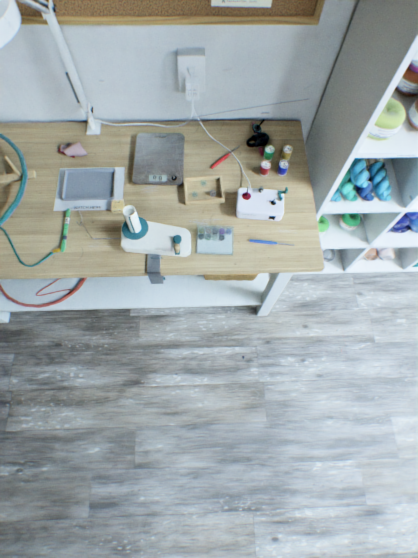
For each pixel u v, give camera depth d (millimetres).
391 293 1918
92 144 1239
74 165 1205
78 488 1550
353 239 1582
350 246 1569
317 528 1516
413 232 1603
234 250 1101
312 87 1196
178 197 1168
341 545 1496
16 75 1117
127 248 1063
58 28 939
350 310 1878
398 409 1701
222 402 1694
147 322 1828
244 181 1197
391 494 1569
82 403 1678
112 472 1575
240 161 1227
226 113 1287
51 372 1726
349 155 1011
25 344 1772
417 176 1212
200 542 1488
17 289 1686
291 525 1518
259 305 1762
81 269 1066
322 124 1222
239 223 1137
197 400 1695
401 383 1746
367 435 1656
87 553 1465
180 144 1226
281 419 1672
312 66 1123
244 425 1659
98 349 1772
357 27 942
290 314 1862
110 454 1601
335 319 1858
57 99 1205
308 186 1196
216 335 1812
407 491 1575
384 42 809
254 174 1209
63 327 1808
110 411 1668
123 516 1516
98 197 1143
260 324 1838
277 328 1833
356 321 1856
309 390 1723
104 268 1069
